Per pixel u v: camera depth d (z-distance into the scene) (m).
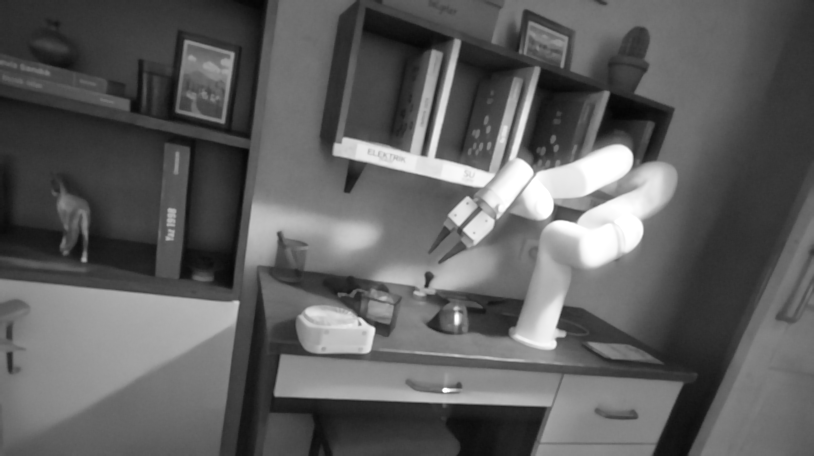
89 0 1.072
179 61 1.057
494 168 1.302
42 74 0.909
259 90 0.969
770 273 1.460
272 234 1.396
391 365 1.069
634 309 1.937
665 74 1.611
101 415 1.078
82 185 1.189
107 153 1.182
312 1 1.226
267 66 0.958
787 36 1.708
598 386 1.293
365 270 1.524
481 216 1.132
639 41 1.364
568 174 1.219
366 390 1.072
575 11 1.443
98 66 1.118
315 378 1.022
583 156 1.358
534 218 1.171
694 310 2.046
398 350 1.039
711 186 1.839
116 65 1.128
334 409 1.350
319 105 1.316
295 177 1.361
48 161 1.151
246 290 1.429
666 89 1.632
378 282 1.507
